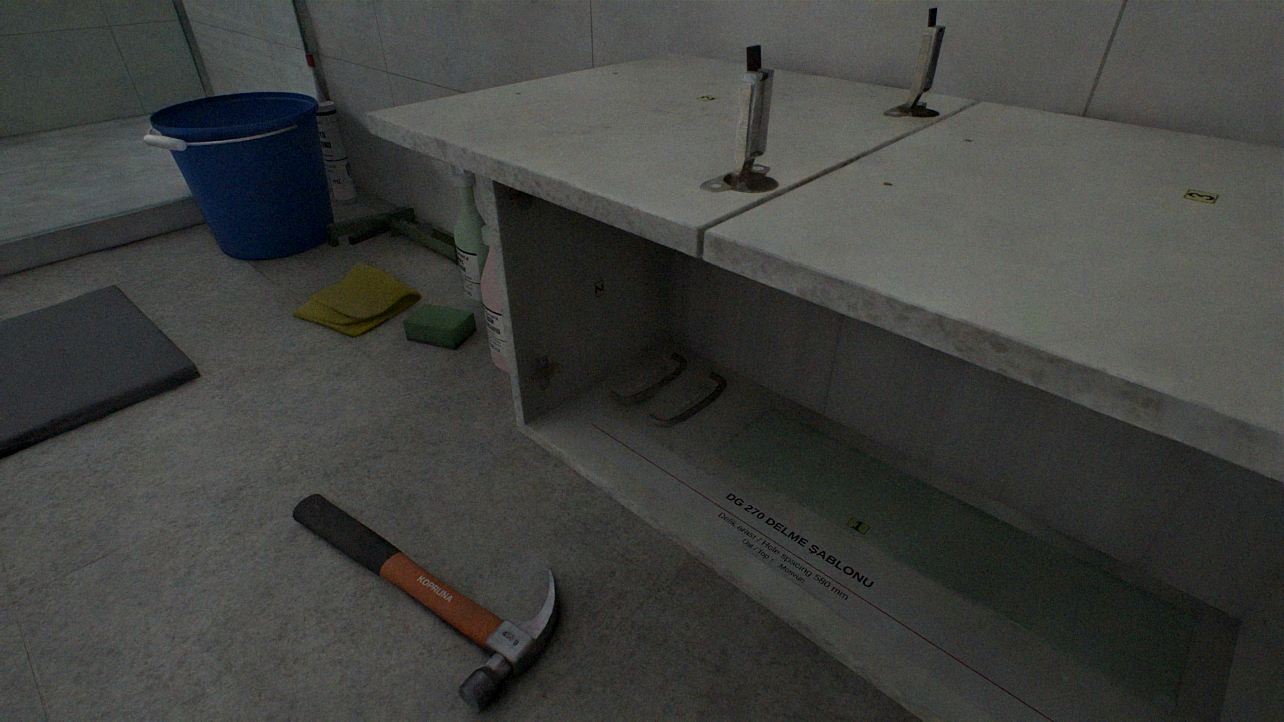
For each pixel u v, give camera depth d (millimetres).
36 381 920
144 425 865
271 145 1171
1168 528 613
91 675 580
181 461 808
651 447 798
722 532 688
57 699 562
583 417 846
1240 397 225
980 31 573
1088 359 244
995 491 722
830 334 789
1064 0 525
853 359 781
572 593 648
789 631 613
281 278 1215
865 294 295
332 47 1415
